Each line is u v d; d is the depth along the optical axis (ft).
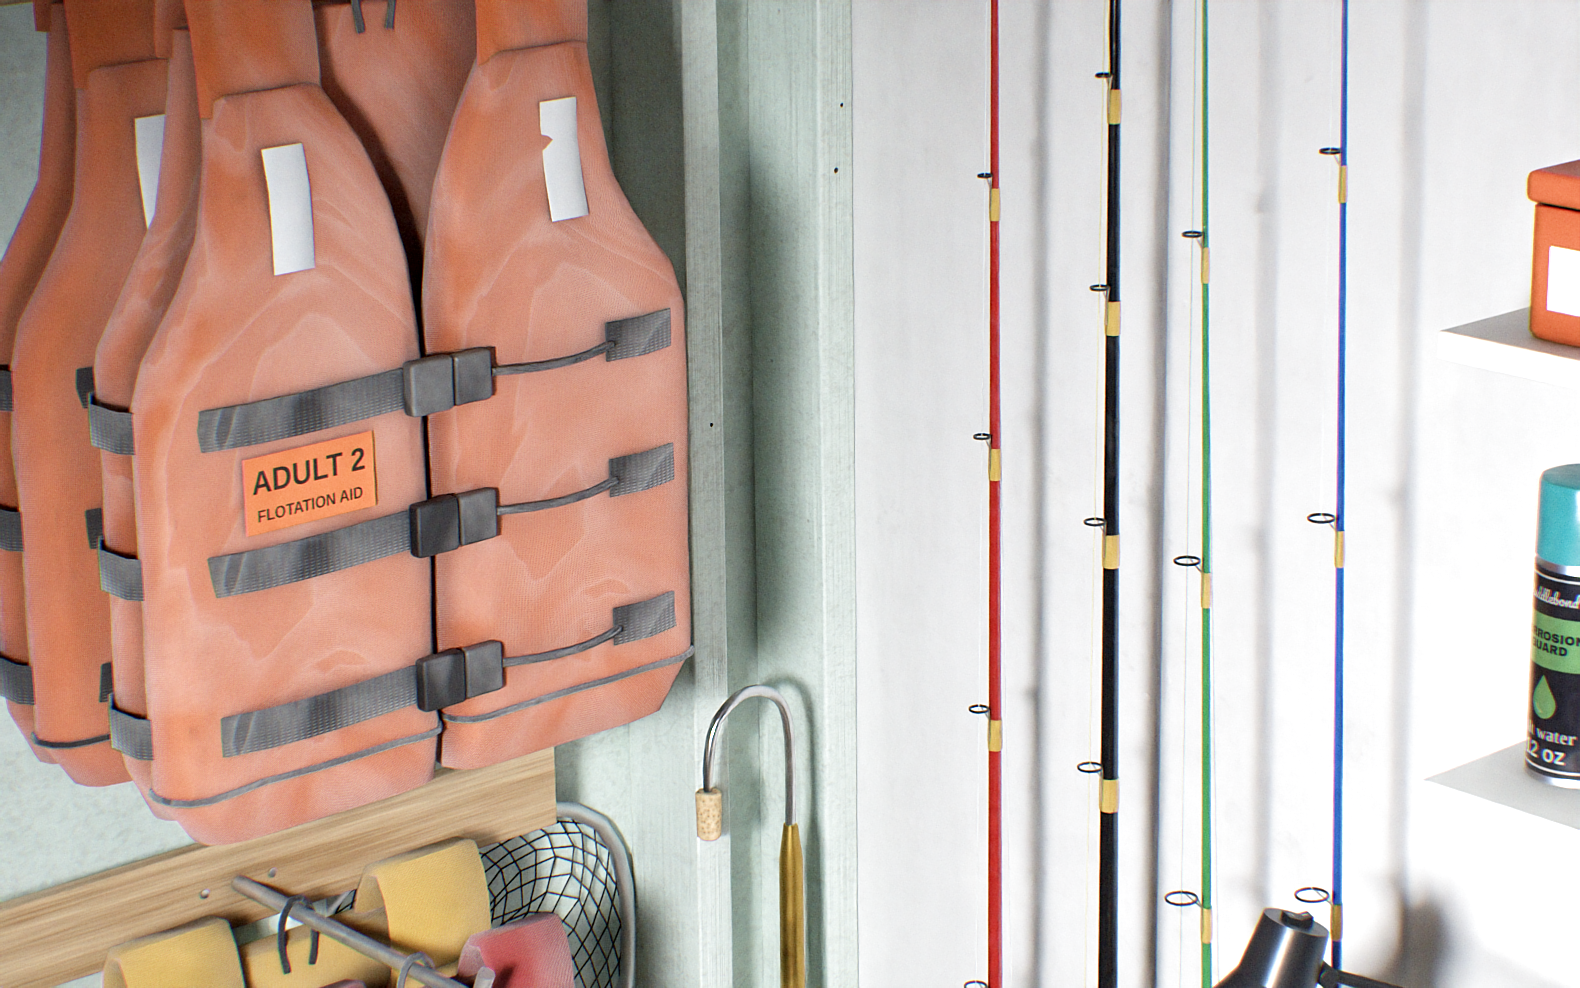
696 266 9.822
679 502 8.650
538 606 8.418
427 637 8.234
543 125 8.185
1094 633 9.792
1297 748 9.333
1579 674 7.947
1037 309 9.711
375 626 8.117
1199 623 9.501
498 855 10.169
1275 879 9.480
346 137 7.849
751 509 10.535
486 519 8.209
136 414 7.688
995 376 9.136
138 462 7.715
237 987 8.791
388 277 7.962
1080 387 9.650
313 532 7.953
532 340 8.252
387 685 8.155
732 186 10.241
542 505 8.312
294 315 7.818
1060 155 9.538
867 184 10.103
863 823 10.648
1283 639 9.295
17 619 8.342
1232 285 9.187
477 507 8.185
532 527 8.367
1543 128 8.393
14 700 8.273
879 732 10.517
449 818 9.573
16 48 8.679
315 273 7.839
